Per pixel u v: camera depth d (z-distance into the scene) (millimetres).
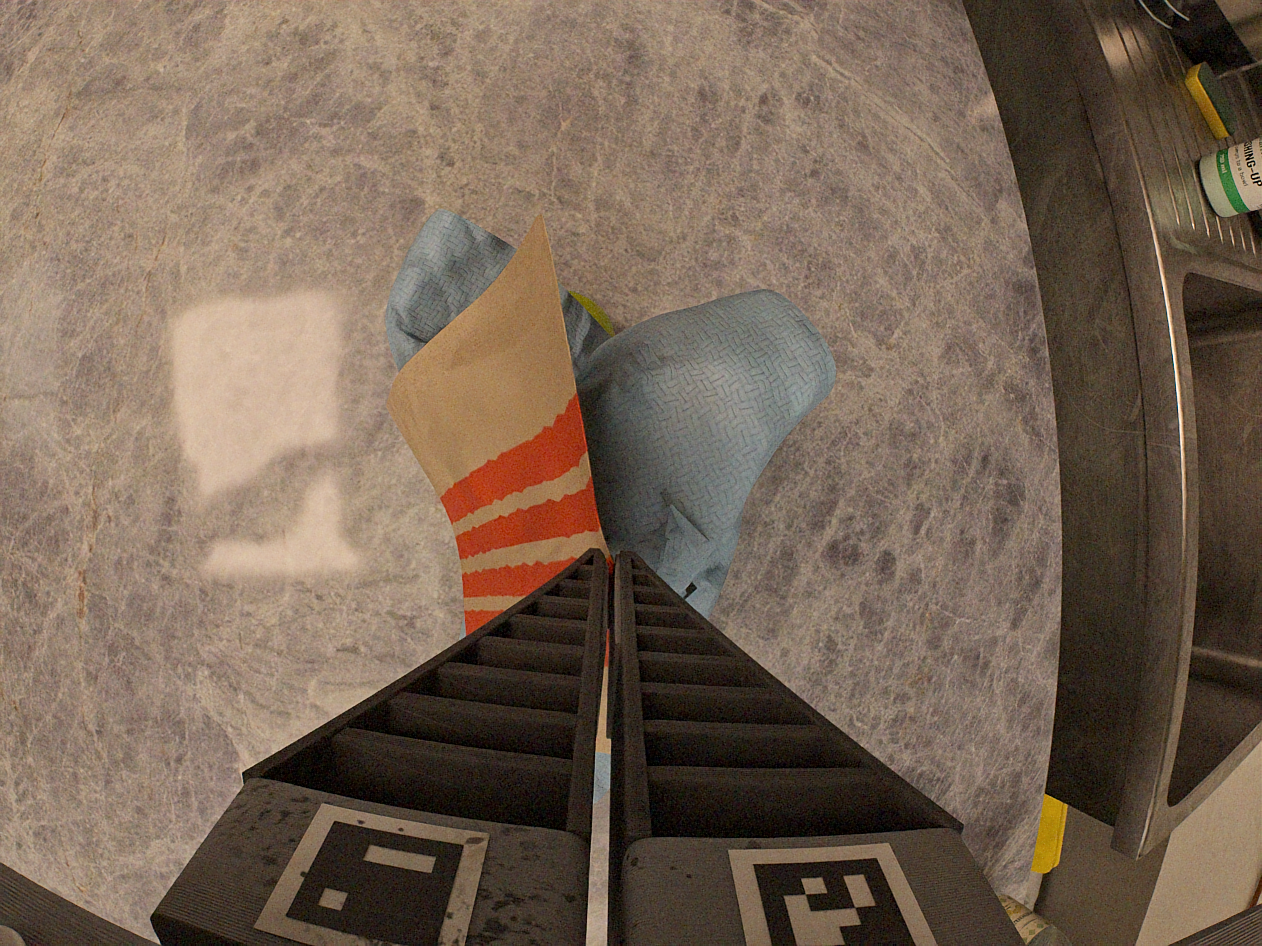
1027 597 516
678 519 231
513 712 83
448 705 82
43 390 311
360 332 371
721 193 429
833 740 82
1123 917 980
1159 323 482
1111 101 466
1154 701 509
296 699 363
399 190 373
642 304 416
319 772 68
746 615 440
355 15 357
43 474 313
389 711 81
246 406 353
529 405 198
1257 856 681
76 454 320
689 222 424
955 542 489
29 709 306
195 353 343
